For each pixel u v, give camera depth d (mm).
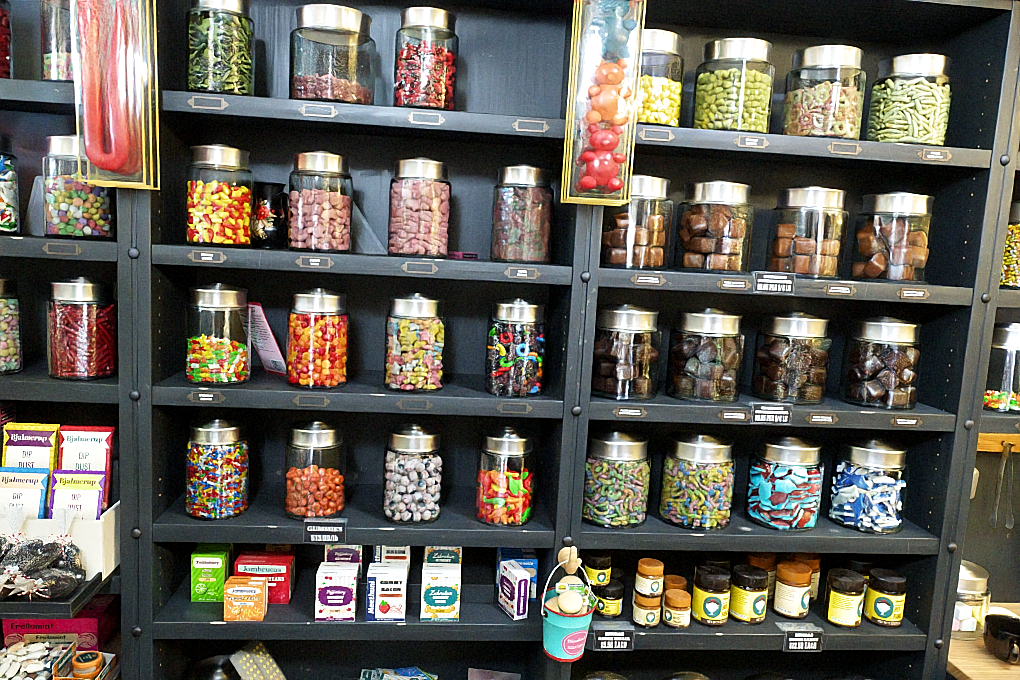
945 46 1876
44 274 1848
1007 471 2155
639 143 1630
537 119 1604
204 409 1926
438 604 1739
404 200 1634
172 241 1692
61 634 1760
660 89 1641
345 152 1875
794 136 1659
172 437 1748
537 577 1955
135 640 1671
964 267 1776
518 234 1648
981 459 2143
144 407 1604
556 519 1721
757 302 2022
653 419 1714
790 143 1660
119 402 1598
